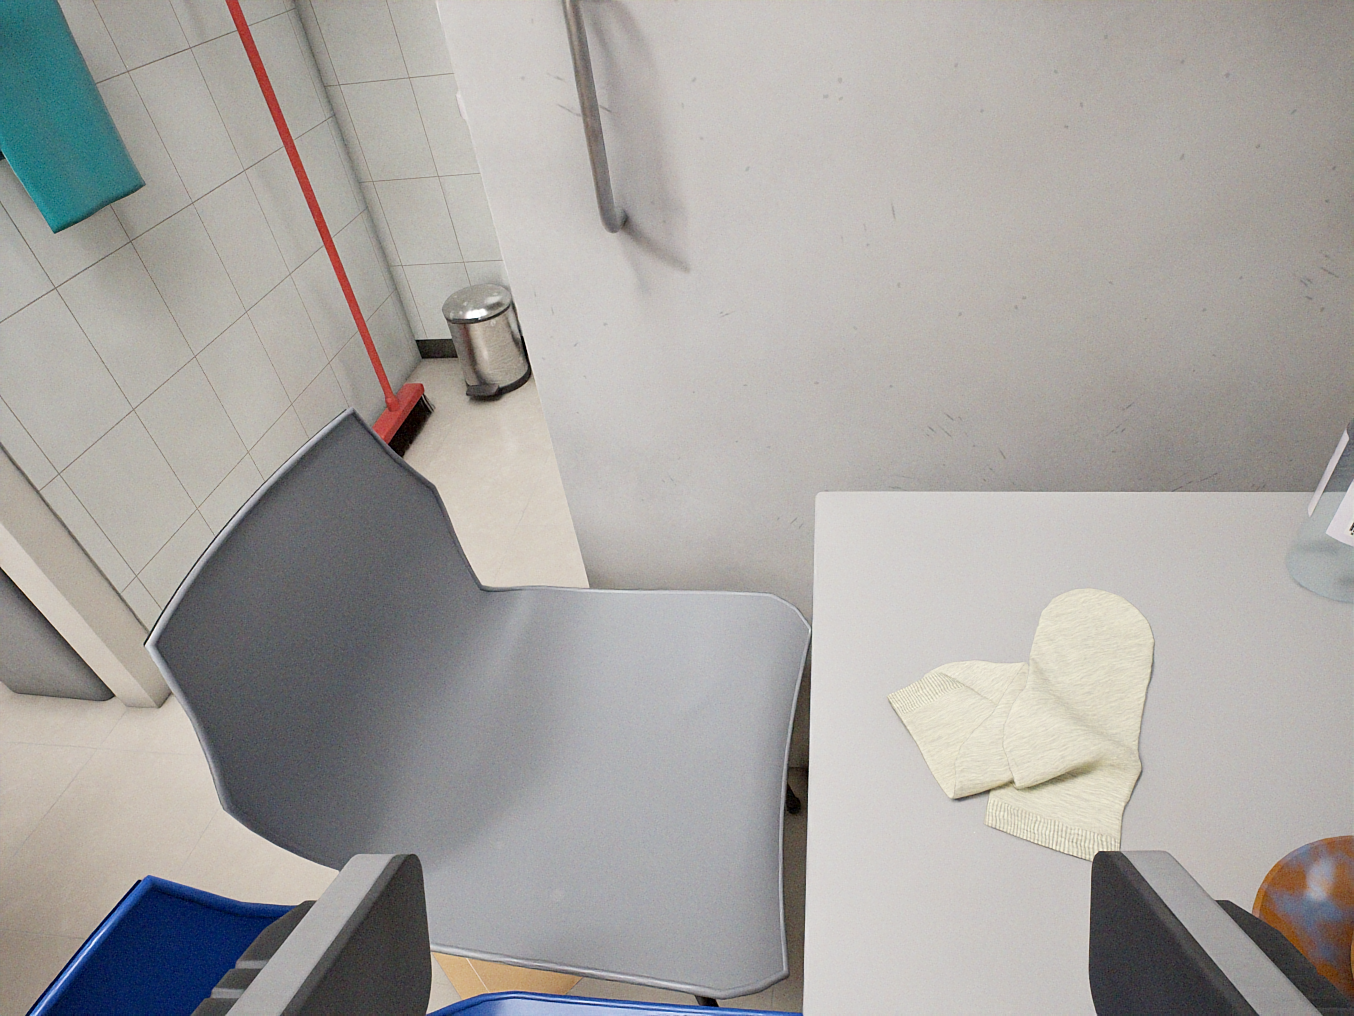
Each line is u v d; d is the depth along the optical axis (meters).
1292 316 0.759
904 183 0.733
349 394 2.263
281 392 1.983
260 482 1.911
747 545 1.048
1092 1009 0.420
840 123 0.708
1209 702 0.547
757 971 0.701
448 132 2.177
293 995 0.074
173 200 1.655
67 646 1.563
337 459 0.850
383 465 0.905
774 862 0.799
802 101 0.701
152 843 1.401
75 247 1.440
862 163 0.727
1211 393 0.820
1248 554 0.642
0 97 1.215
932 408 0.878
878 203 0.747
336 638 0.844
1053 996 0.426
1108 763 0.507
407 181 2.282
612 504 1.036
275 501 0.783
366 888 0.090
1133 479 0.899
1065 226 0.737
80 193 1.339
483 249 2.382
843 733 0.561
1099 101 0.669
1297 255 0.724
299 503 0.809
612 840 0.825
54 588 1.416
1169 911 0.080
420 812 0.865
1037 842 0.485
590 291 0.847
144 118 1.584
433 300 2.517
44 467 1.385
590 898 0.774
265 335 1.926
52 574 1.408
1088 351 0.810
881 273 0.790
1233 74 0.644
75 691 1.653
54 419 1.403
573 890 0.783
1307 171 0.680
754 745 0.893
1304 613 0.593
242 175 1.848
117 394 1.526
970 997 0.430
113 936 0.455
